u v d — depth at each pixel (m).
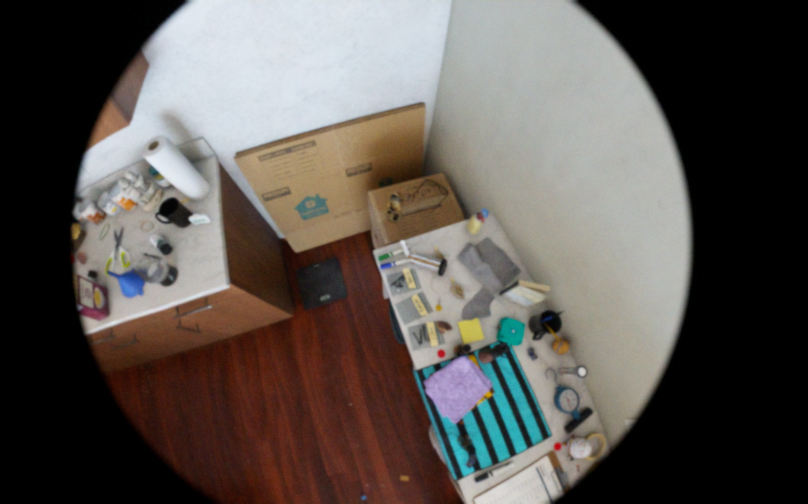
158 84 0.803
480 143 1.078
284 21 0.798
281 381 1.584
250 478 1.352
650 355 0.575
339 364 1.624
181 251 0.950
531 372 0.886
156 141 0.813
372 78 1.105
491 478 0.755
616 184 0.575
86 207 0.918
